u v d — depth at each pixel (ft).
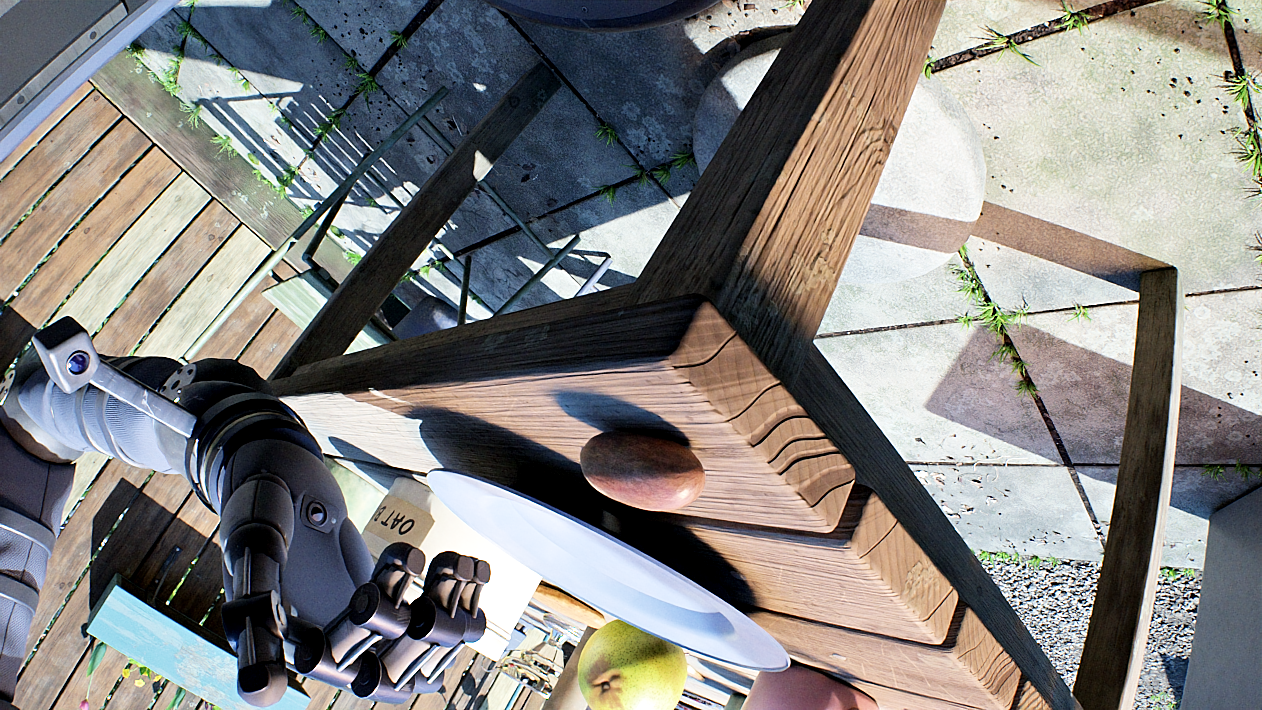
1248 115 2.082
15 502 1.433
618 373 0.586
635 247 4.749
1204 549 4.245
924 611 0.757
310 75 4.827
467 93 4.222
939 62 2.654
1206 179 2.364
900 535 0.729
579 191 4.535
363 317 3.023
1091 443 4.031
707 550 0.888
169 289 6.106
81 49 1.140
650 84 3.504
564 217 4.849
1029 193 2.906
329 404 1.335
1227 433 3.323
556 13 2.276
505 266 5.837
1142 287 2.830
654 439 0.626
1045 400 3.949
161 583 5.590
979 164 2.823
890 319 4.089
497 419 0.852
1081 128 2.521
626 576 1.193
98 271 5.678
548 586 1.958
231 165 6.516
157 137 6.044
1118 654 2.005
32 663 4.987
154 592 5.771
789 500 0.632
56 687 5.091
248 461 0.920
